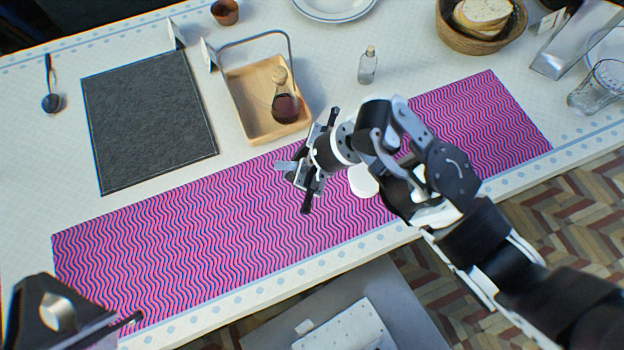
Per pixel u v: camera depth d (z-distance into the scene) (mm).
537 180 667
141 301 573
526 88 742
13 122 723
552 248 1339
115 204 645
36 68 781
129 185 657
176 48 800
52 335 279
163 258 602
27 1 1938
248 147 691
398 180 367
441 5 797
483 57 779
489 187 650
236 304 571
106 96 742
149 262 600
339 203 640
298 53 790
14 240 619
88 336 308
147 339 551
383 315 817
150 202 645
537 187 1443
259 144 685
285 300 1274
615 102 725
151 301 573
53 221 633
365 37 807
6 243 617
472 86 745
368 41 802
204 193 651
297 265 595
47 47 807
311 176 439
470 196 331
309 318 816
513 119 710
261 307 621
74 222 632
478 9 744
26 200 650
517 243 352
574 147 683
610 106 721
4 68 783
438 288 1284
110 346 309
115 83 757
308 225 623
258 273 590
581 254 1329
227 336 1226
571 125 703
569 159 672
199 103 732
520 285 331
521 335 1216
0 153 693
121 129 708
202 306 570
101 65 782
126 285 584
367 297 834
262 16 839
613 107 720
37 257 606
